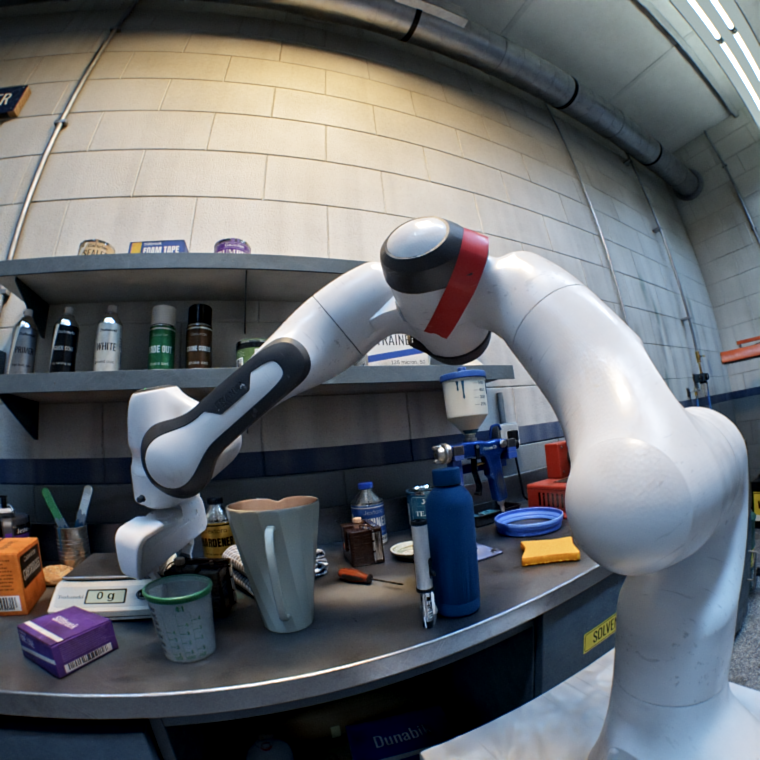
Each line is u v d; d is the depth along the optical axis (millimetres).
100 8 874
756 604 1088
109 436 756
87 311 779
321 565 670
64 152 787
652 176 2597
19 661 234
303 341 420
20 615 336
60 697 206
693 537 152
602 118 1827
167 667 307
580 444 236
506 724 316
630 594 238
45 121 758
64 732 200
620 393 230
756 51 1012
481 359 1248
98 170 833
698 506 151
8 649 247
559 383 292
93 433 739
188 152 966
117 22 885
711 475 162
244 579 571
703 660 164
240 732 683
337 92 1265
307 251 1070
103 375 601
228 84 1070
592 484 194
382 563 716
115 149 864
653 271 2035
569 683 367
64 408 715
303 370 407
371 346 476
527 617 444
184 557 524
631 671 203
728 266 2326
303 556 445
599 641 509
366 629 431
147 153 908
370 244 1164
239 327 948
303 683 317
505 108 1745
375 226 1187
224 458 440
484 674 589
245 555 429
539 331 314
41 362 704
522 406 1284
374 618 464
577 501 205
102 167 839
